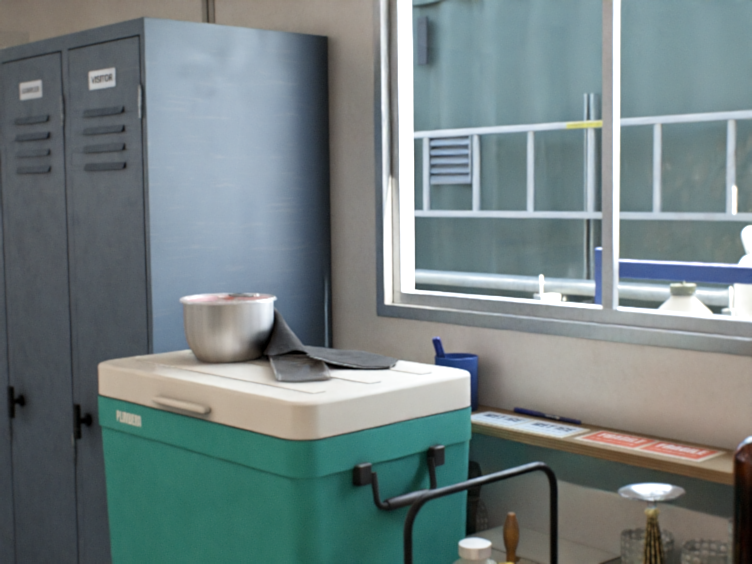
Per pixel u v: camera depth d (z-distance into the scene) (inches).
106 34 84.87
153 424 69.39
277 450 60.60
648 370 71.92
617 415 73.90
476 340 82.68
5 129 98.39
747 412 67.01
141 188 82.48
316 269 92.95
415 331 87.33
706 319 69.53
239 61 86.73
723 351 67.80
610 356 74.02
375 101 88.87
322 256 93.32
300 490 60.14
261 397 61.57
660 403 71.42
